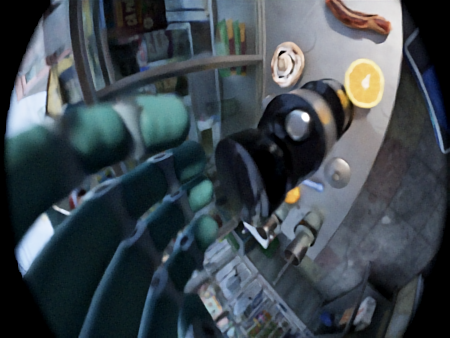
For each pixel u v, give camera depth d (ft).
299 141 0.548
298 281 5.861
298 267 6.042
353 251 3.188
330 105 0.554
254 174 0.483
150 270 0.164
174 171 0.222
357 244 3.026
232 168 0.610
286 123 0.568
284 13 0.798
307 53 0.820
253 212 0.589
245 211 0.654
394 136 1.627
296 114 0.515
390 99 0.450
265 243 3.254
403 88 1.139
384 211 2.141
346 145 0.829
